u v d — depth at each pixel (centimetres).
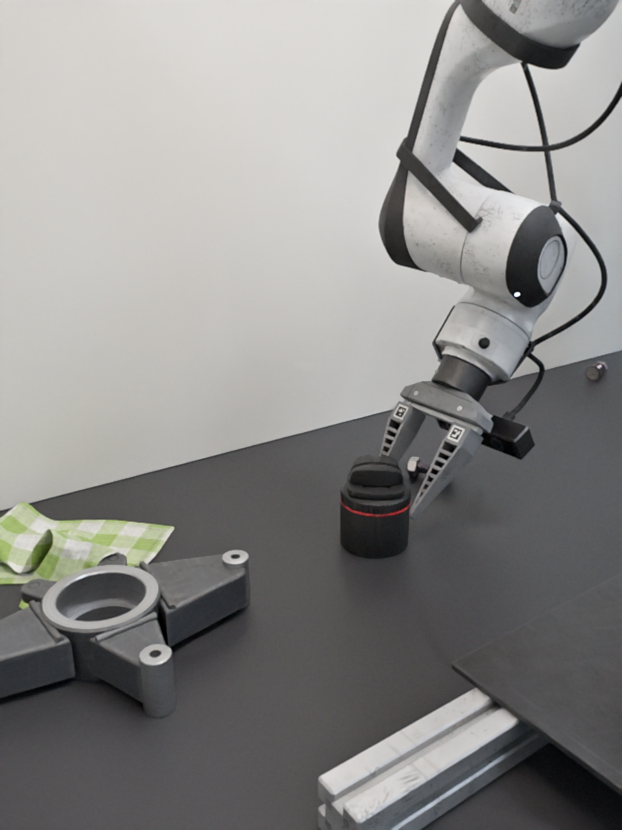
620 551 78.1
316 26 92.4
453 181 74.6
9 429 84.3
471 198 72.2
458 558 76.8
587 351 145.0
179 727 54.8
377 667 61.0
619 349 151.3
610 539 80.4
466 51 64.5
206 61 85.6
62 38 76.3
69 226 81.9
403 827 45.3
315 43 92.9
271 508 87.1
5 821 47.2
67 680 59.5
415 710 56.4
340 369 110.1
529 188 122.7
